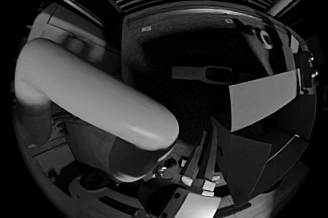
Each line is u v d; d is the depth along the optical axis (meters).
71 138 1.615
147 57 0.369
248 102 0.161
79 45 0.469
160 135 0.085
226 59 0.331
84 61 0.061
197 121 0.359
